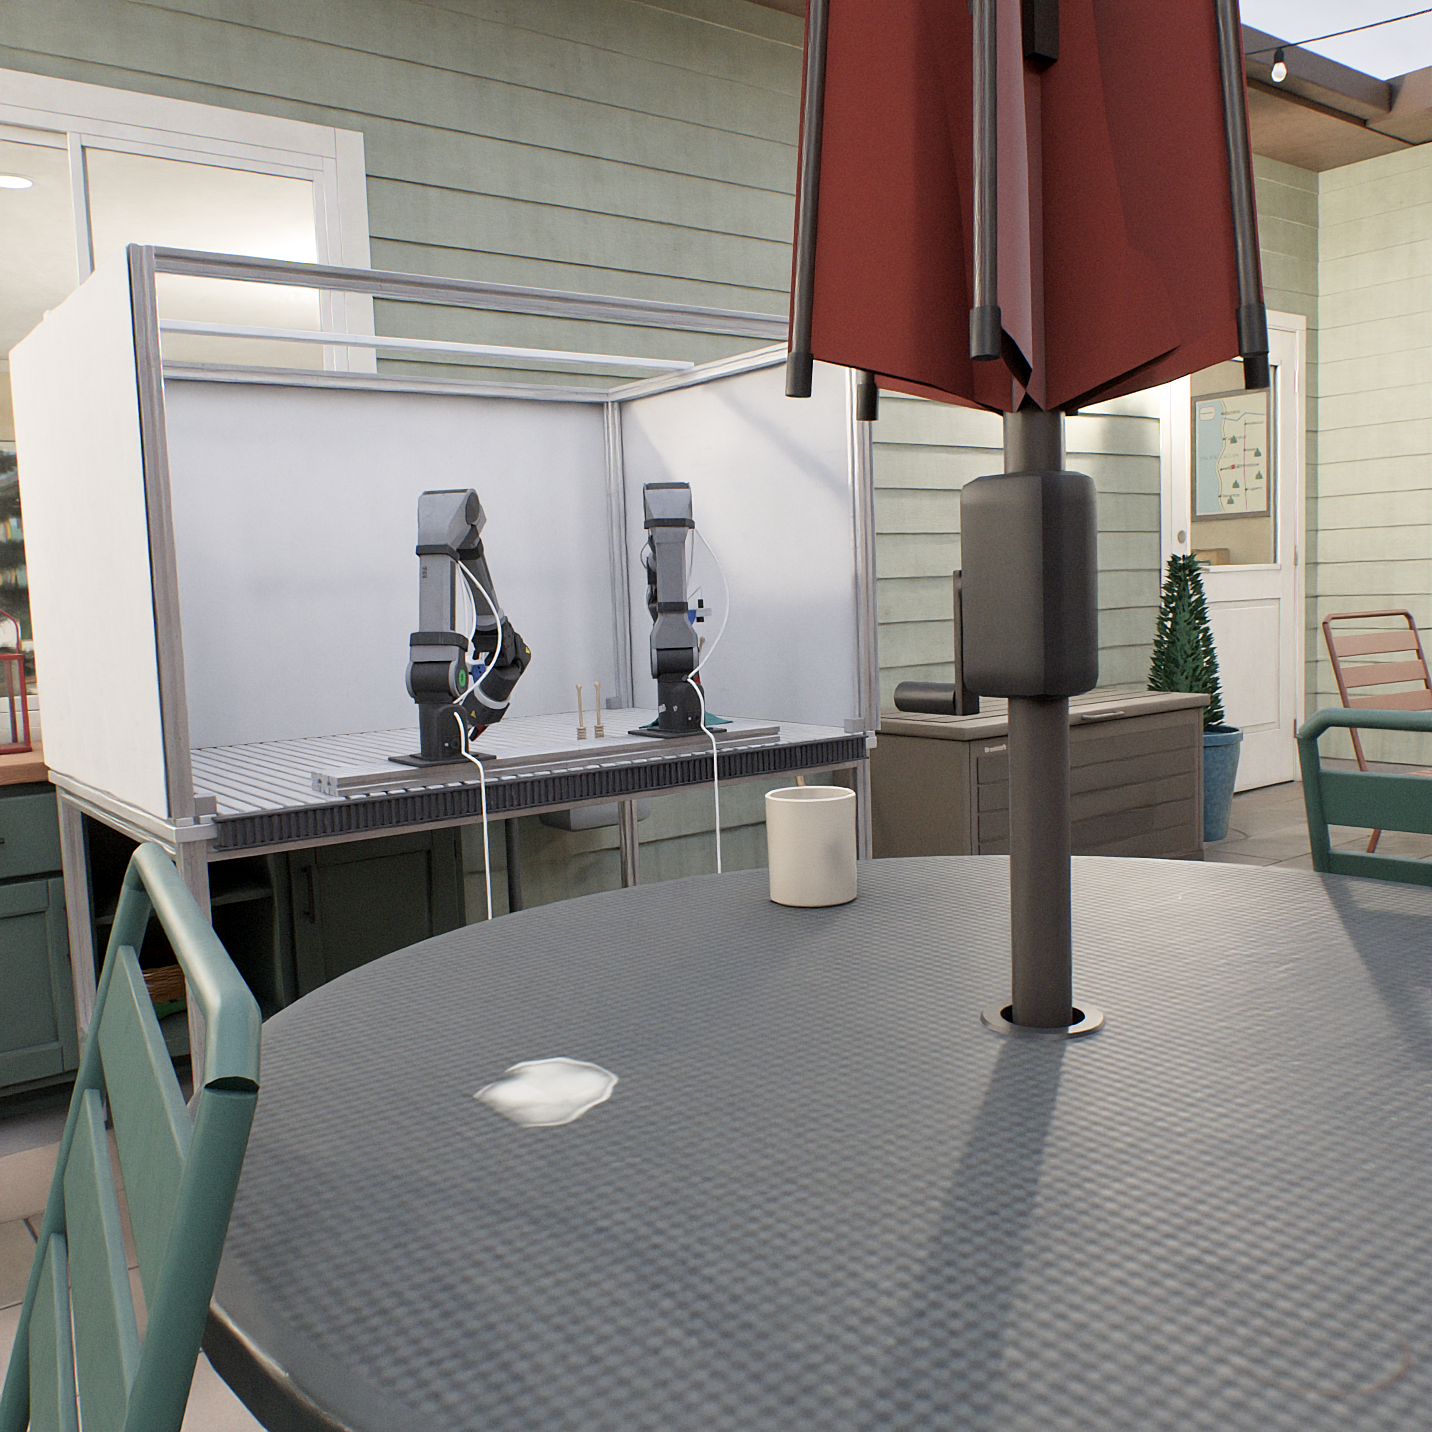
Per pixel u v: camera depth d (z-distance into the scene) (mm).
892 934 1092
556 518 3167
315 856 2941
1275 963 972
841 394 2590
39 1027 2627
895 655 4620
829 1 794
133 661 1897
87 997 2570
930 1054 814
